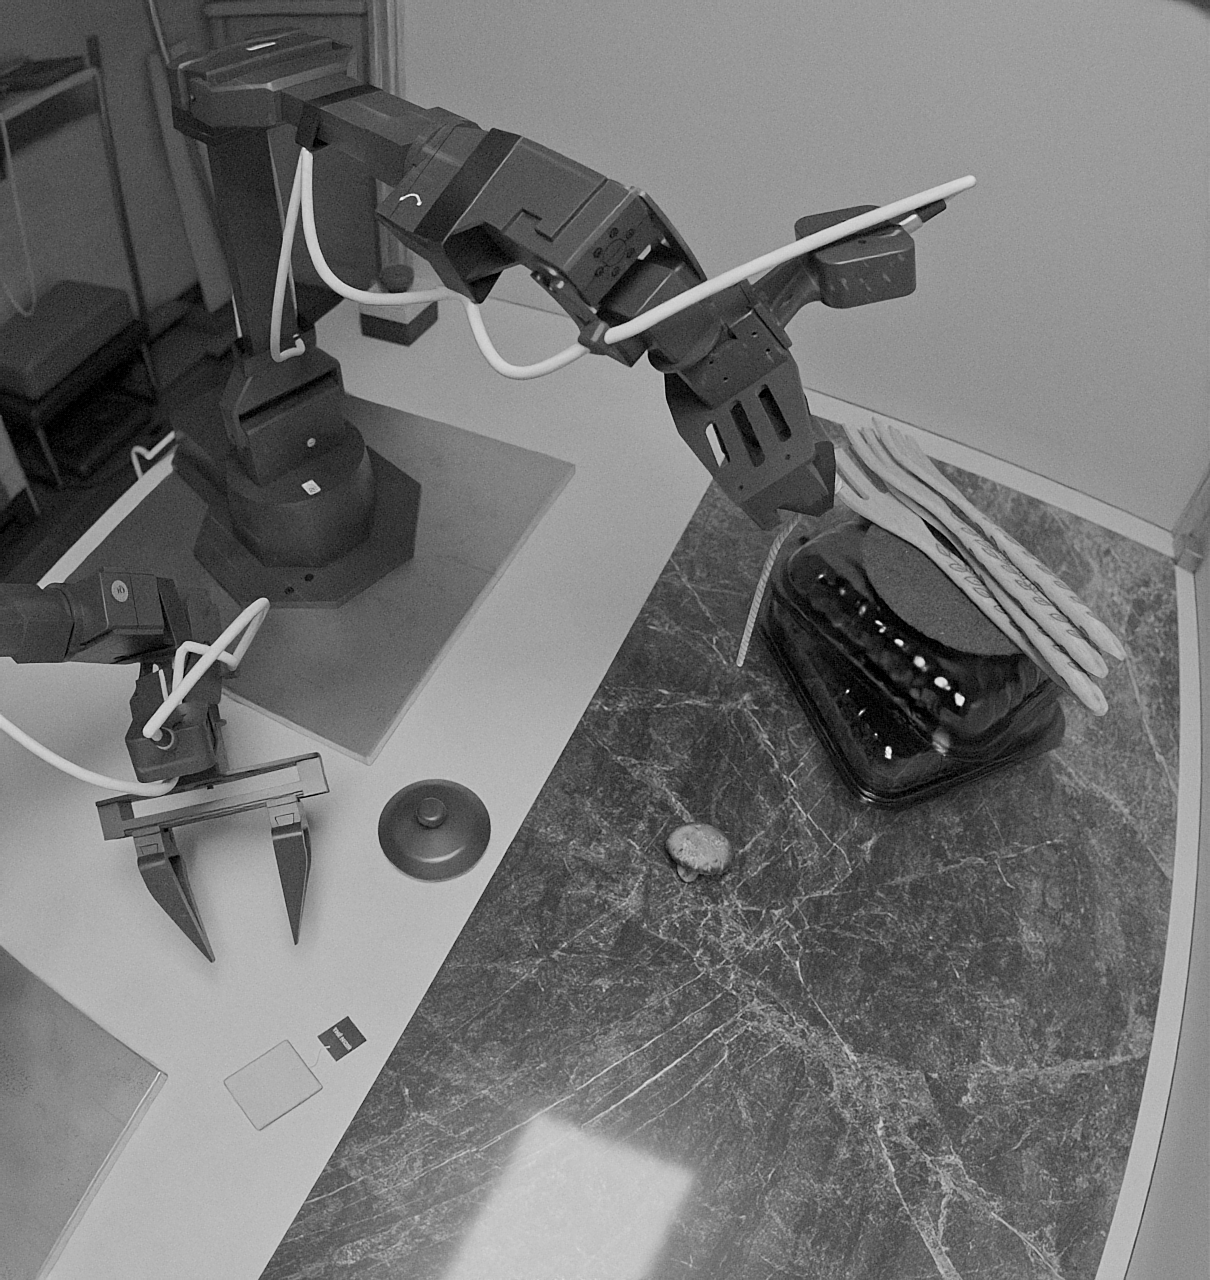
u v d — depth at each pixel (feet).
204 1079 1.728
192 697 1.741
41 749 1.326
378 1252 1.518
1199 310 2.402
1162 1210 1.450
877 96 2.456
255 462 2.372
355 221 7.557
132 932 1.931
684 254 1.263
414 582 2.605
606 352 1.245
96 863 2.034
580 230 1.151
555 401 3.236
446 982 1.922
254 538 2.516
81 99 5.701
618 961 1.973
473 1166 1.659
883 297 1.248
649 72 2.714
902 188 2.651
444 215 1.228
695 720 2.395
